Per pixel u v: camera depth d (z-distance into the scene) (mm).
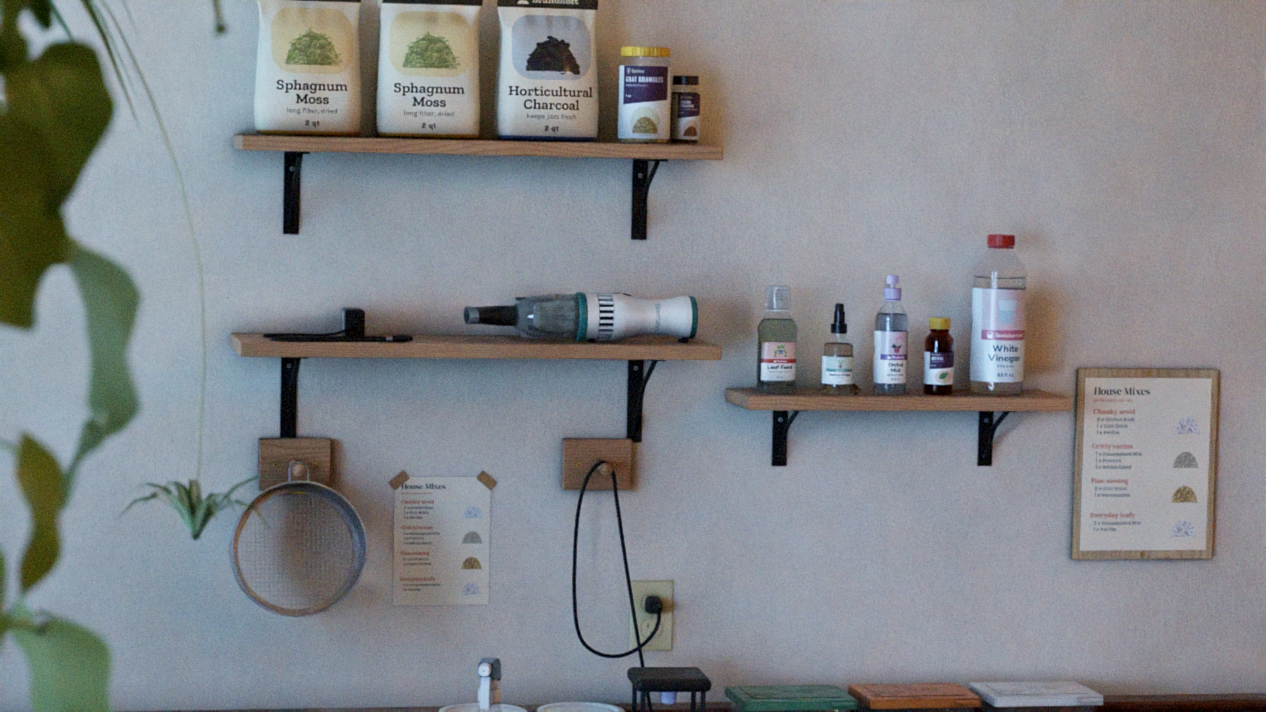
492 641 4743
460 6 4565
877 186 4815
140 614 4628
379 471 4687
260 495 4564
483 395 4711
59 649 928
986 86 4839
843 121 4796
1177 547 4952
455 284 4689
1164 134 4906
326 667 4693
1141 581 4955
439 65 4537
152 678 4639
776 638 4836
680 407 4776
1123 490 4926
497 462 4723
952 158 4836
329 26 4515
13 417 4568
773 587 4829
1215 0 4907
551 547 4751
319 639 4687
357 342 4479
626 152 4547
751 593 4822
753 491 4810
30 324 866
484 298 4700
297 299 4642
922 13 4809
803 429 4820
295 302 4641
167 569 4632
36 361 4569
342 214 4646
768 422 4807
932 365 4730
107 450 4600
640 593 4782
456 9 4562
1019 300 4750
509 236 4701
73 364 4580
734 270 4778
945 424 4867
